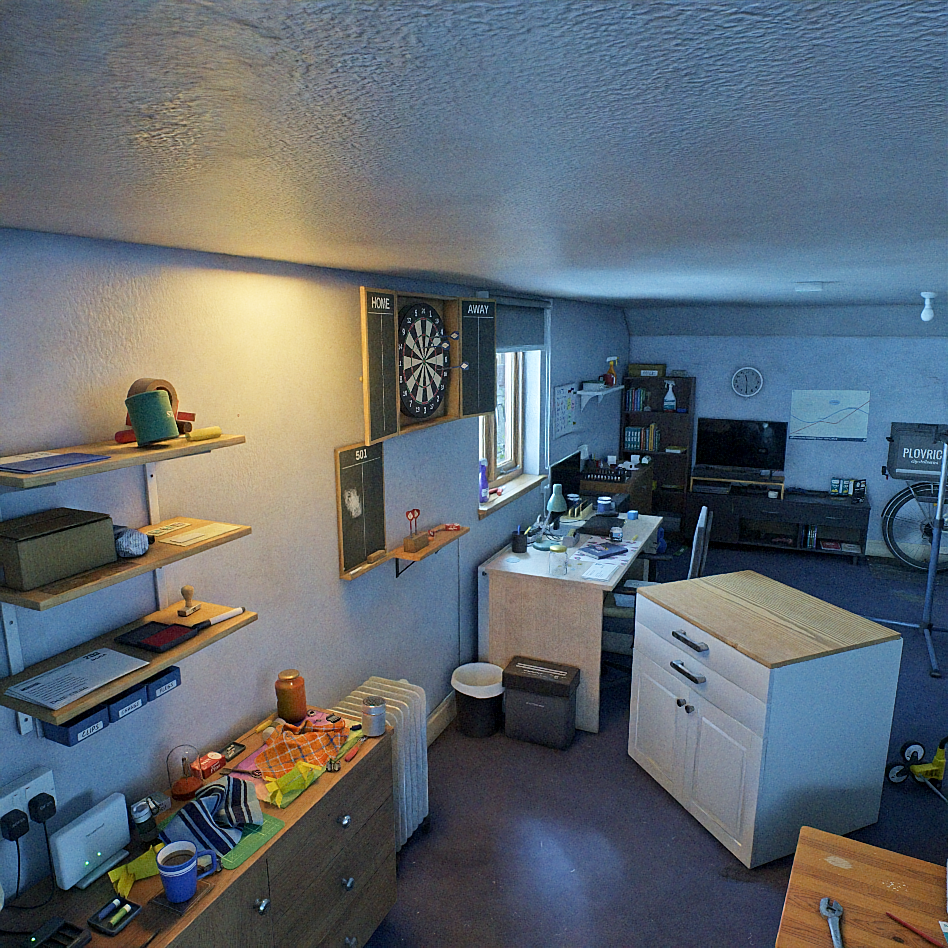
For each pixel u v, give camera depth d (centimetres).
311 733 198.4
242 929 153.5
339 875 188.6
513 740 325.3
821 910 176.1
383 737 203.7
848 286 323.0
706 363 617.3
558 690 311.1
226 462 193.3
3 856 142.2
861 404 572.7
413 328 271.4
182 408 177.7
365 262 211.8
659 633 285.1
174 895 141.3
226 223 133.7
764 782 238.1
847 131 72.6
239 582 201.6
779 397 597.8
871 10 44.7
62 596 125.2
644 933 218.1
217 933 146.2
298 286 215.2
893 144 77.4
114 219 126.8
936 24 46.5
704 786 264.3
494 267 230.9
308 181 97.4
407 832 250.2
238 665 203.6
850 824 260.3
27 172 88.6
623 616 346.4
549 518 371.7
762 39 49.7
